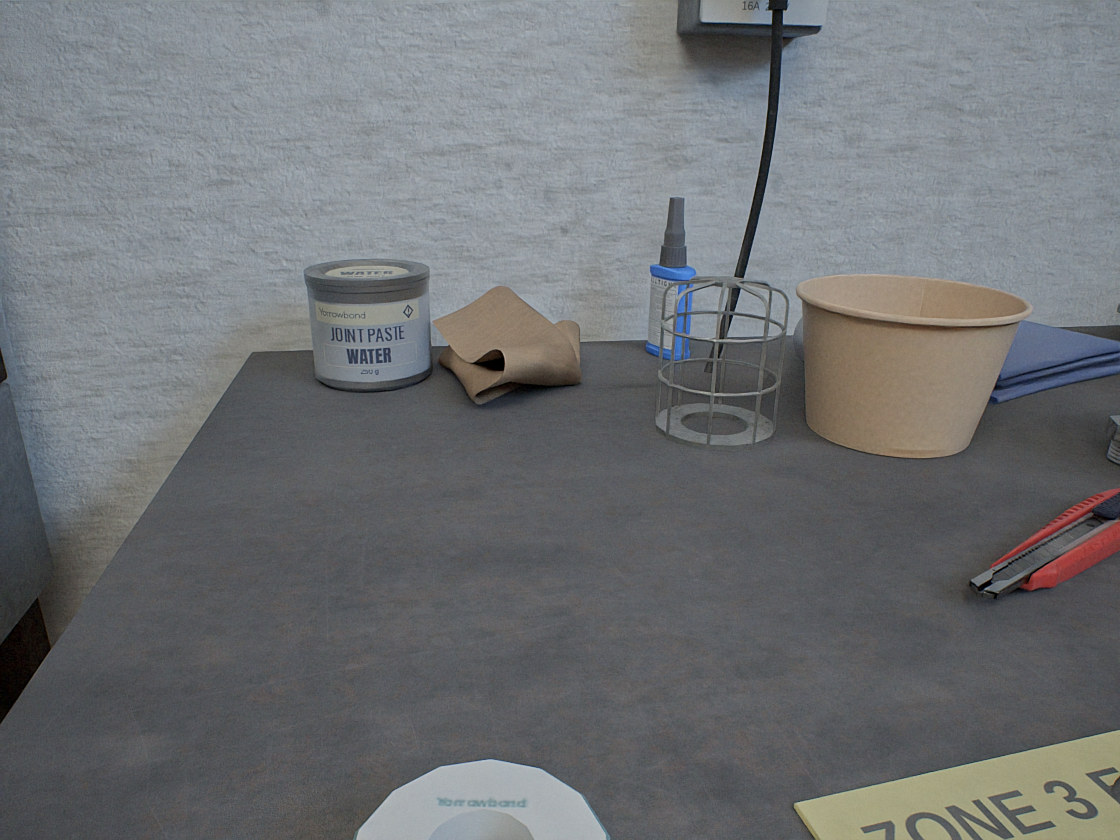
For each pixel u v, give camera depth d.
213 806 0.203
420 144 0.562
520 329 0.516
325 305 0.484
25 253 0.546
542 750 0.223
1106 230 0.673
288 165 0.553
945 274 0.663
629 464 0.405
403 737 0.227
